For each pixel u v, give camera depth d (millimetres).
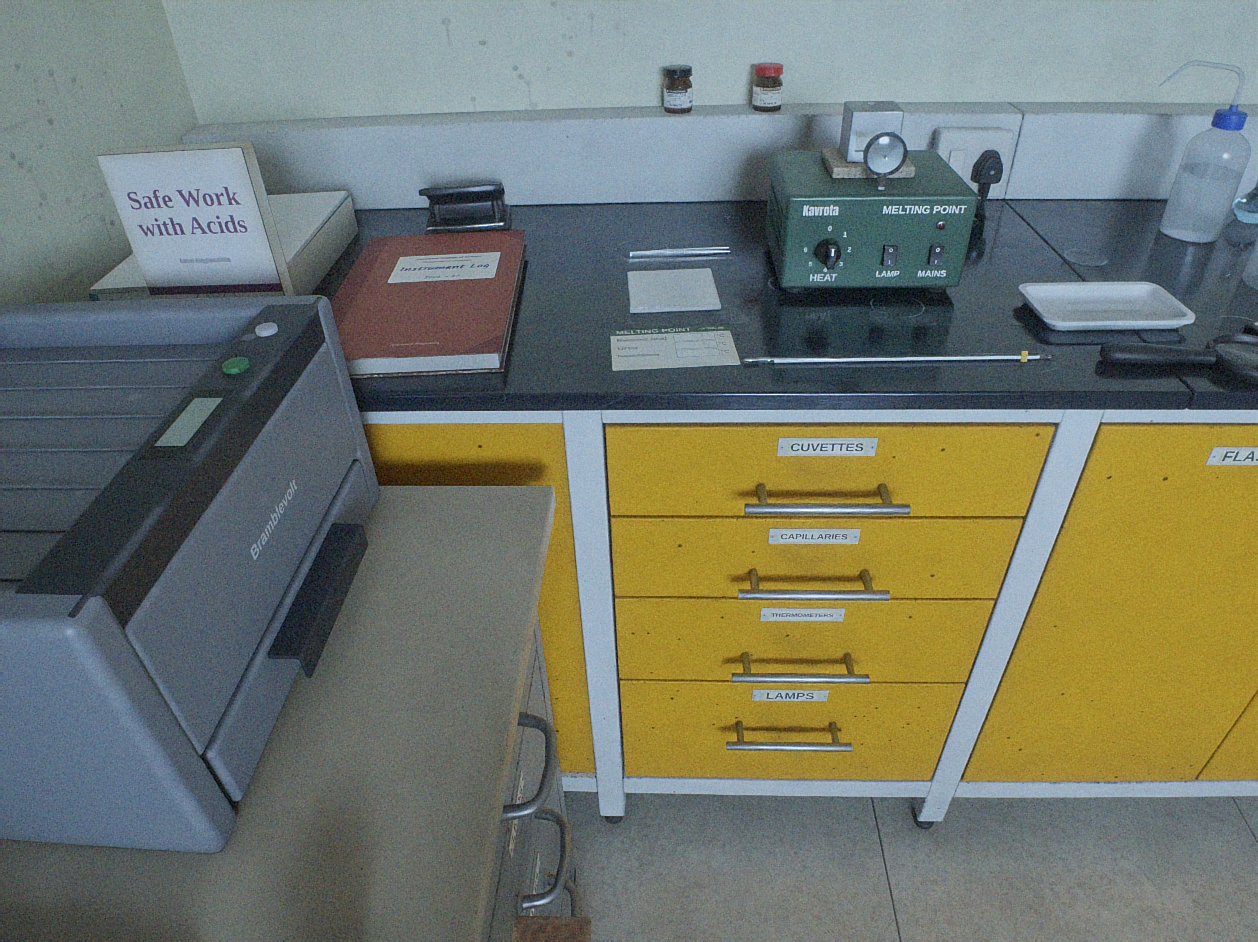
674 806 1317
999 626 972
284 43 1128
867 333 830
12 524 480
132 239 754
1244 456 804
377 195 1185
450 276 931
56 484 508
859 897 1185
